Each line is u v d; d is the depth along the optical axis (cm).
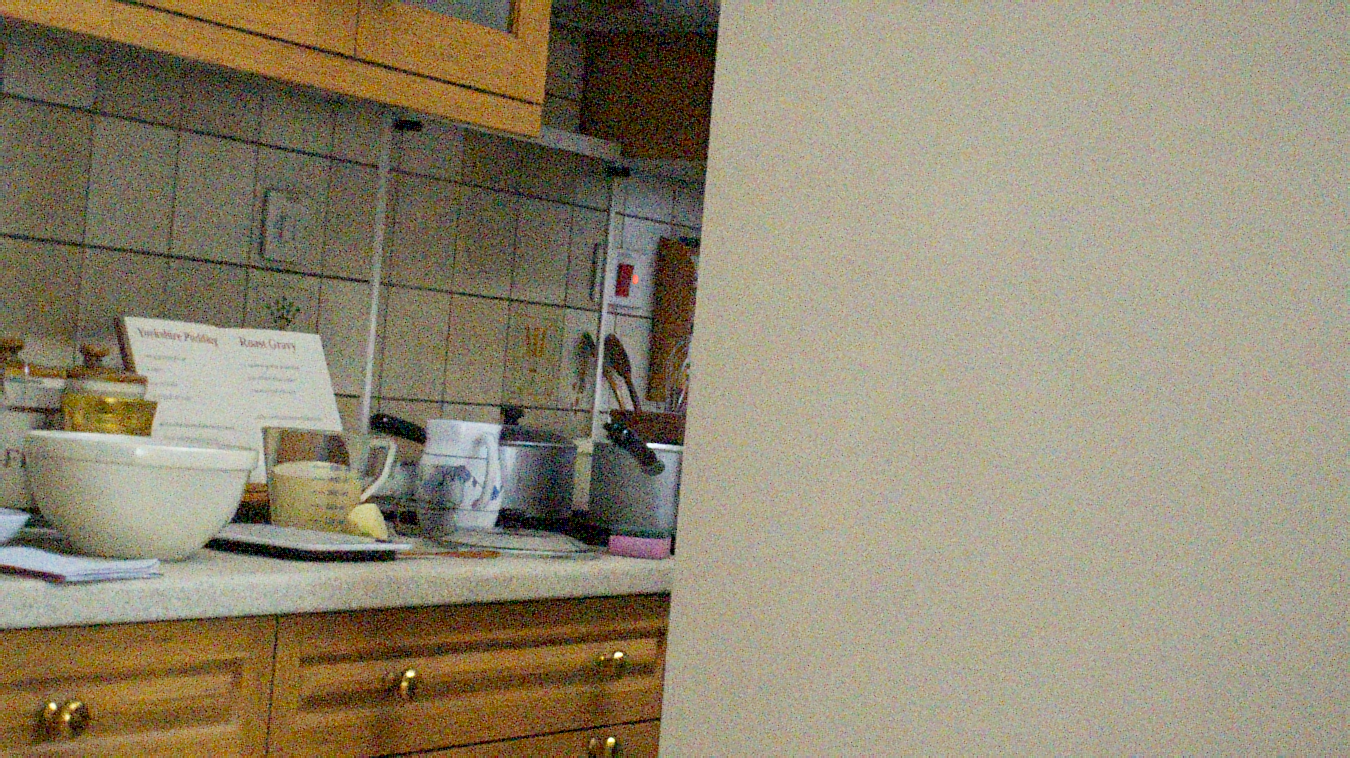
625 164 411.3
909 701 218.7
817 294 224.1
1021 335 215.5
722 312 228.2
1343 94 204.1
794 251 225.3
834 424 222.9
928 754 217.8
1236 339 207.2
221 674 245.7
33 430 280.3
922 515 218.9
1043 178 215.2
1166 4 210.9
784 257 225.7
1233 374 207.2
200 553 264.0
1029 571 214.4
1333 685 202.6
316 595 252.8
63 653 225.8
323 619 257.5
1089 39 213.8
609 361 414.5
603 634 304.7
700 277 229.4
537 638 292.1
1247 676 205.7
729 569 226.9
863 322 222.0
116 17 264.3
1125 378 211.3
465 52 317.6
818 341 223.9
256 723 249.5
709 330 228.8
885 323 221.1
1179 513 208.8
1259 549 205.7
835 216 223.6
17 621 217.7
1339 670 202.5
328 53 297.6
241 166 332.8
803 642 223.4
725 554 227.2
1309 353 204.5
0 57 295.1
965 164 218.4
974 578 216.5
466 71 318.1
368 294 358.2
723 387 227.9
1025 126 216.1
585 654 301.6
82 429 275.7
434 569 270.9
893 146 221.4
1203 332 208.5
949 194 218.9
